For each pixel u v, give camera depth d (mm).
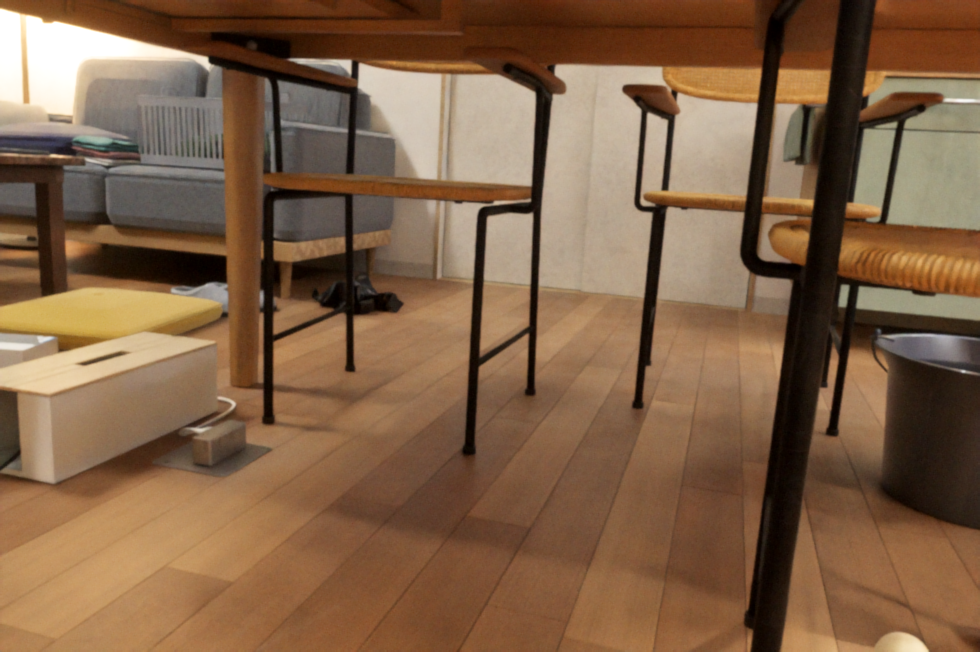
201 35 1325
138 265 3065
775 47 622
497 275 3140
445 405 1525
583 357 1985
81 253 3301
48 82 3546
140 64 3074
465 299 2734
